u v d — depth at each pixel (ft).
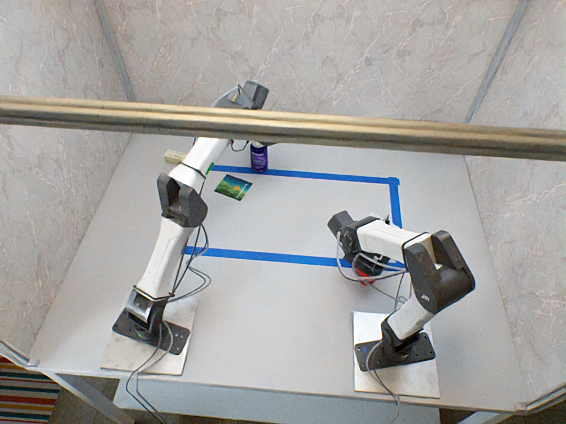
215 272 3.951
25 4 3.106
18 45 3.064
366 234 2.906
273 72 4.577
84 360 3.418
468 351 3.510
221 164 4.850
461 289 2.383
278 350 3.493
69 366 3.387
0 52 2.893
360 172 4.801
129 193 4.553
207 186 4.633
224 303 3.753
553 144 1.123
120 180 4.671
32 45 3.217
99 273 3.927
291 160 4.908
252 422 5.673
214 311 3.704
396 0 3.863
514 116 3.838
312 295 3.815
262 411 5.069
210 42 4.355
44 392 5.858
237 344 3.520
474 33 4.048
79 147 3.991
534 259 3.342
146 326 3.301
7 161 3.039
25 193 3.262
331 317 3.684
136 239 4.175
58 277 3.799
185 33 4.298
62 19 3.574
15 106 1.188
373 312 3.719
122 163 4.838
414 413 5.079
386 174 4.787
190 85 4.805
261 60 4.473
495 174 4.133
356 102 4.800
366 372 3.352
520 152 1.158
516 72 3.861
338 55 4.352
